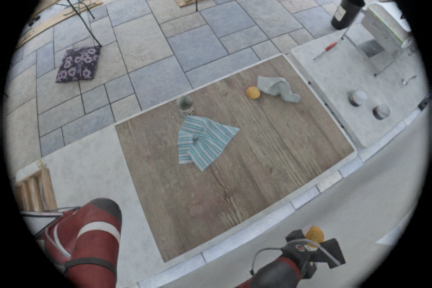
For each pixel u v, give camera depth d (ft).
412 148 3.491
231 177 2.926
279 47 7.149
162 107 3.368
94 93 6.299
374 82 3.668
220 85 3.557
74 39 7.303
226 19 7.694
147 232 2.614
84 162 2.975
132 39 7.244
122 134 3.167
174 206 2.757
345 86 3.604
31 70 6.733
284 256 1.532
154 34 7.340
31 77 6.594
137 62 6.801
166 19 7.667
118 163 2.984
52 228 1.573
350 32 4.215
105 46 7.115
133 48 7.062
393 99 3.523
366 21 3.421
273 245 3.269
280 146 3.123
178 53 6.968
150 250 2.522
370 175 3.712
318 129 3.245
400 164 3.097
